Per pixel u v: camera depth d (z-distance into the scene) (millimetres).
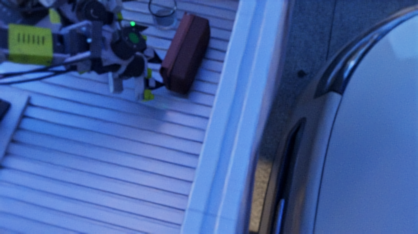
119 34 823
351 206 996
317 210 1016
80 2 916
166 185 990
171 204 973
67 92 1085
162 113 1063
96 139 1034
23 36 776
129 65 905
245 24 283
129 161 1013
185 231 229
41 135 1050
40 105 1071
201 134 1041
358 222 975
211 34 1159
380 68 1153
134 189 986
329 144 1084
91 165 1008
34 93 1096
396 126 1055
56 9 900
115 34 826
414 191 968
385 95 1107
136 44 842
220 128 253
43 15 1152
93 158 1016
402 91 1100
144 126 1049
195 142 1046
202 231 236
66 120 1054
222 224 231
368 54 1188
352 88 1145
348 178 1028
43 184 989
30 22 1143
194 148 1027
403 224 944
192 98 1081
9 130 1028
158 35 1156
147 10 1189
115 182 993
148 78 951
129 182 1001
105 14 948
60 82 1096
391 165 1011
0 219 956
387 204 973
